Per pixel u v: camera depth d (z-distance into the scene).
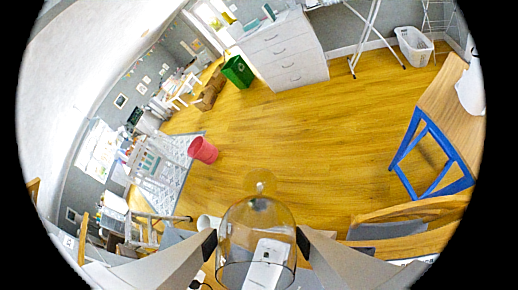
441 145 0.395
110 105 3.563
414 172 0.556
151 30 3.437
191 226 1.425
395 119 0.869
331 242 0.056
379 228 0.326
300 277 0.220
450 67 0.179
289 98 1.824
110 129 3.588
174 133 3.423
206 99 2.836
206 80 4.343
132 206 2.713
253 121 1.963
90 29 0.826
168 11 3.207
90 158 2.658
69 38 0.538
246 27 1.607
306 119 1.490
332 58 1.768
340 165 1.012
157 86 5.136
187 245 0.061
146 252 0.863
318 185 1.028
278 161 1.393
